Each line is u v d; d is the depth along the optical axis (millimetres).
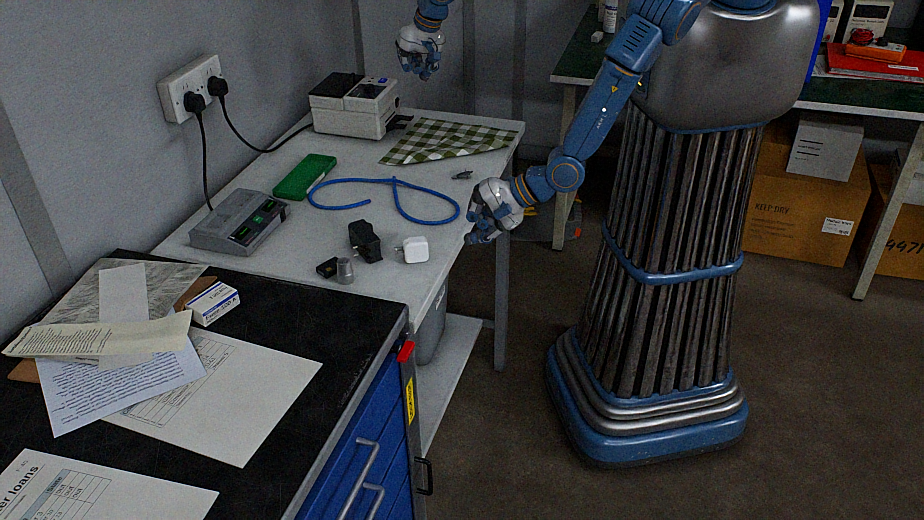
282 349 1144
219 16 1601
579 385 2133
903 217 2686
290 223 1551
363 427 1126
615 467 2064
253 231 1477
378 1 2392
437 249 1465
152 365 1108
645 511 1996
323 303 1236
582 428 2065
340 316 1208
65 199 1272
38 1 1153
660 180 1694
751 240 2947
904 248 2752
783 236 2888
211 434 1004
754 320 2635
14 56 1128
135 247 1464
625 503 2017
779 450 2158
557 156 1260
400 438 1326
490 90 3510
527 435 2218
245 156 1791
